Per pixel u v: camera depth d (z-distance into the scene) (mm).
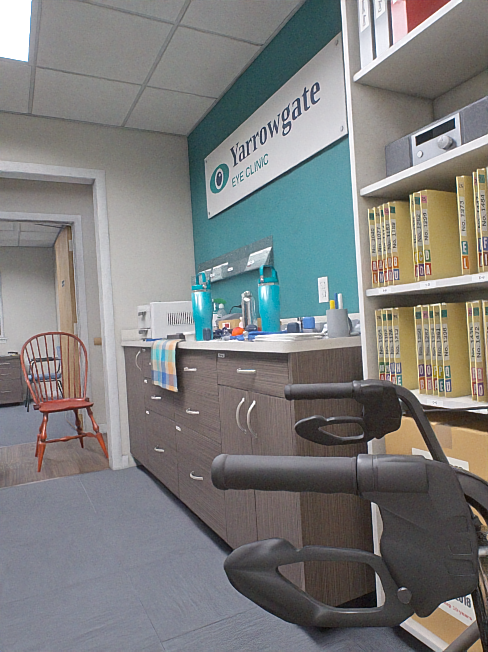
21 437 4549
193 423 2112
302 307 2305
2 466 3538
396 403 791
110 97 2921
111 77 2694
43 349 7502
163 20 2236
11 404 6740
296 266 2333
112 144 3329
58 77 2662
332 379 1409
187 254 3559
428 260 1208
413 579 324
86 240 4503
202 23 2267
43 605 1661
